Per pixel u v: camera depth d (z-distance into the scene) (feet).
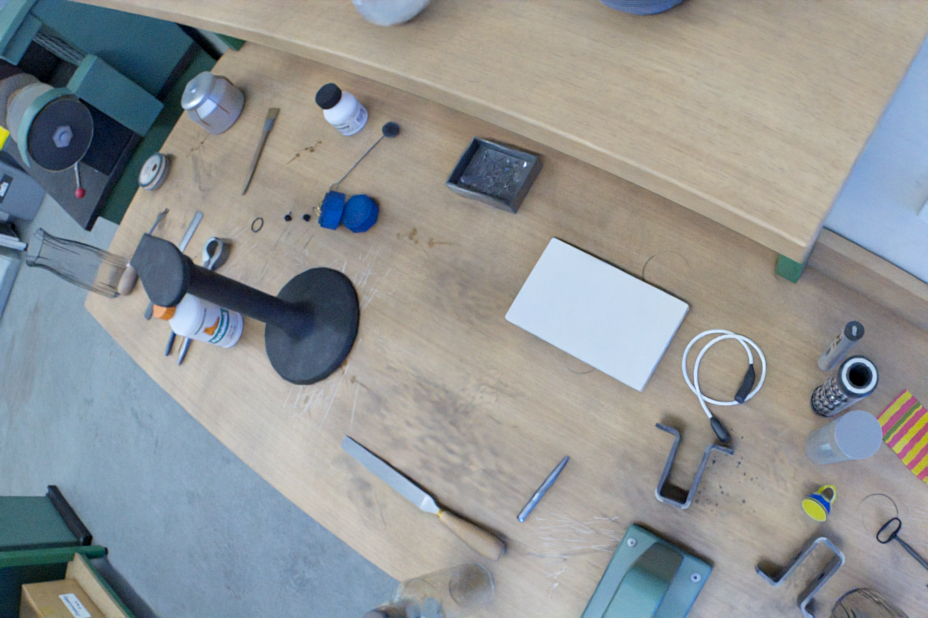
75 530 5.055
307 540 5.204
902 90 1.226
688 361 2.313
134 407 5.328
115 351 5.387
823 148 0.807
